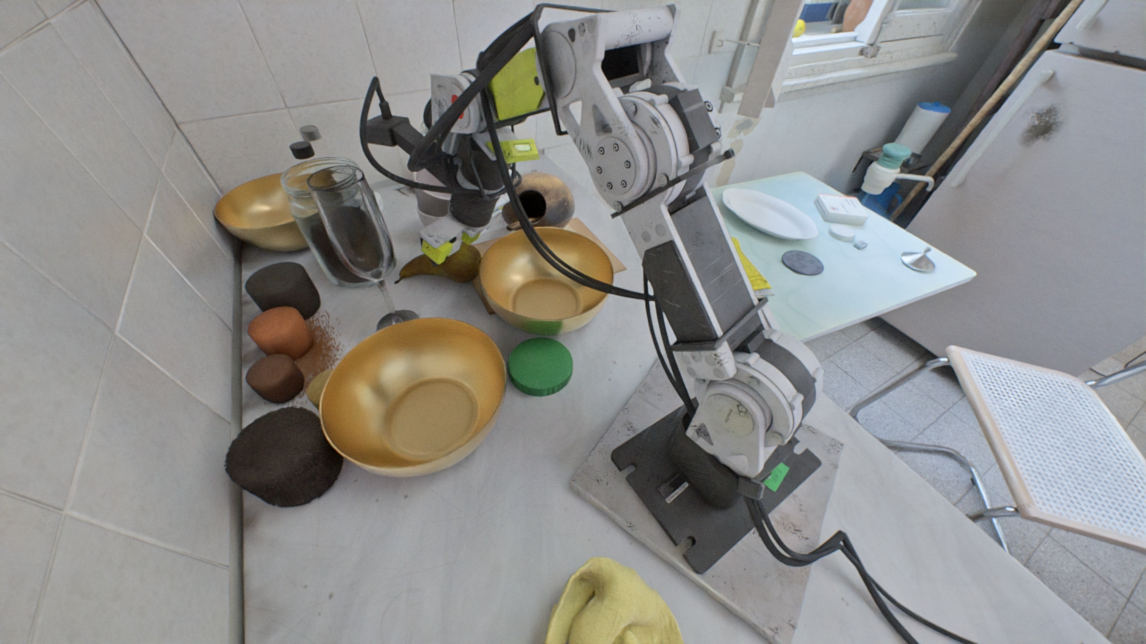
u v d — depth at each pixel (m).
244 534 0.351
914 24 1.269
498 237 0.679
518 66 0.285
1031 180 1.211
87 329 0.272
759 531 0.305
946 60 1.434
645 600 0.297
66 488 0.215
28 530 0.189
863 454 0.424
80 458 0.231
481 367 0.460
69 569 0.200
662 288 0.287
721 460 0.322
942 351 1.584
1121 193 1.070
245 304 0.549
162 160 0.483
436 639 0.305
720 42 0.936
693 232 0.270
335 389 0.395
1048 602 0.333
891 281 0.893
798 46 1.141
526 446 0.418
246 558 0.338
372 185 0.775
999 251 1.332
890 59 1.304
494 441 0.421
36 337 0.232
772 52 0.640
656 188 0.250
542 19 0.723
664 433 0.406
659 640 0.306
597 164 0.263
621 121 0.234
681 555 0.337
